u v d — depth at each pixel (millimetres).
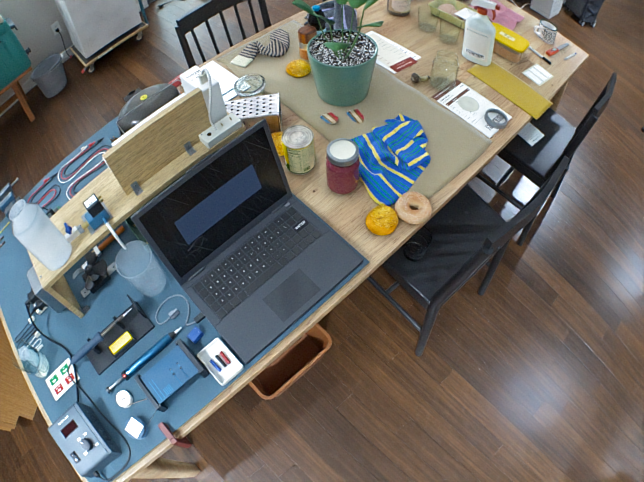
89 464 726
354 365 1636
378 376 1613
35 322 934
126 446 800
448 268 1304
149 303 952
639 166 2056
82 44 2308
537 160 1488
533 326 1664
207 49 2560
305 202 1075
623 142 2144
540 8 2784
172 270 912
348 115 1200
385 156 1088
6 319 937
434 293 1270
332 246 983
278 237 1001
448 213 1392
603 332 1618
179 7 2905
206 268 970
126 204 854
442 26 1425
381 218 1007
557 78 1303
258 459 1482
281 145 1120
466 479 1402
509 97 1235
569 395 1510
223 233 958
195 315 936
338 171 998
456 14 1397
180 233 877
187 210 860
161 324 924
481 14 1138
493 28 1165
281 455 1488
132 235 1036
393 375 1611
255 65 1324
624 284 1714
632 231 1846
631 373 1506
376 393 1583
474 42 1242
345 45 932
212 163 842
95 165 1154
